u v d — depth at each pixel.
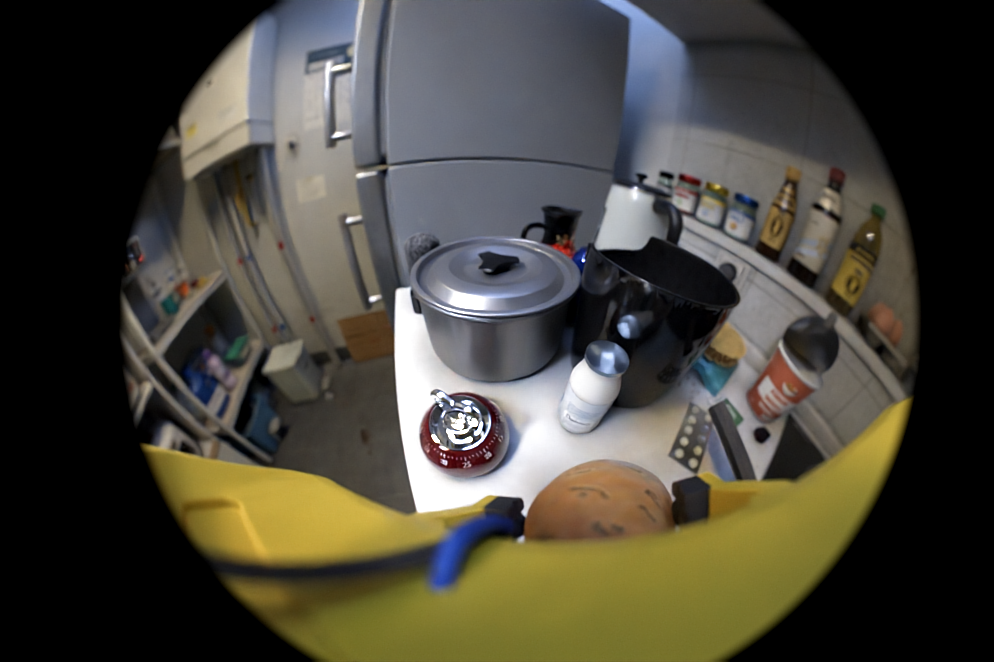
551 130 0.387
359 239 0.945
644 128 0.487
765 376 0.209
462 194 0.412
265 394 0.801
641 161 0.549
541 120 0.366
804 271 0.197
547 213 0.351
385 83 0.228
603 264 0.181
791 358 0.199
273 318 0.886
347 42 0.329
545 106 0.348
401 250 0.427
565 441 0.213
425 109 0.279
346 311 1.122
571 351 0.289
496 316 0.190
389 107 0.250
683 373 0.195
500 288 0.221
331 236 0.861
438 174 0.368
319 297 0.993
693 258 0.236
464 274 0.252
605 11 0.197
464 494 0.164
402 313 0.356
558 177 0.464
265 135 0.367
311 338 1.089
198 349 0.414
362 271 1.046
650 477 0.072
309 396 0.966
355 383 1.157
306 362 0.959
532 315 0.200
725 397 0.246
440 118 0.301
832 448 0.113
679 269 0.258
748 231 0.298
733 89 0.208
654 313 0.157
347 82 0.467
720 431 0.147
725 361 0.257
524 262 0.286
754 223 0.315
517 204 0.471
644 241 0.355
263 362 0.964
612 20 0.216
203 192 0.303
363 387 1.145
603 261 0.180
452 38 0.200
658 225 0.339
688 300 0.137
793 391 0.156
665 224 0.345
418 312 0.266
